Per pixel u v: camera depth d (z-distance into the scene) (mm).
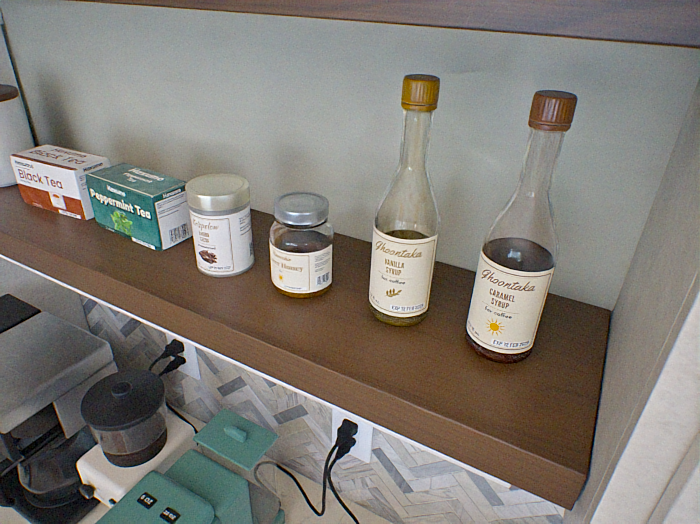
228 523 722
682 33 228
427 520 876
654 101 452
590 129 488
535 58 485
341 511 952
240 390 993
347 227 691
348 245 669
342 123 623
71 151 740
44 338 861
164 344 1063
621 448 286
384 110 587
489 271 434
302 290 544
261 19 616
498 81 511
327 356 473
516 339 451
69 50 818
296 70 623
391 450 841
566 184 522
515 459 392
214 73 689
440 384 444
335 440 900
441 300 561
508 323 443
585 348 494
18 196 779
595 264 543
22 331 876
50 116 924
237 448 774
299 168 687
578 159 505
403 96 420
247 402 1000
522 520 759
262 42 629
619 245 522
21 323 896
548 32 255
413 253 467
